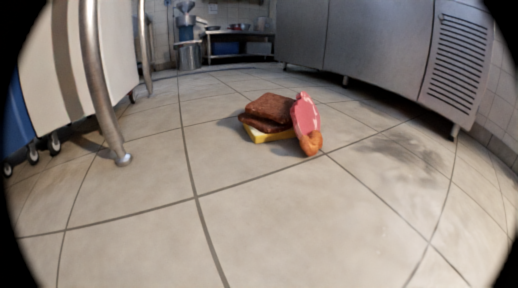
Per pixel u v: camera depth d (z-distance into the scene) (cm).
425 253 15.9
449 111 45.7
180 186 28.3
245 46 266.1
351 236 21.0
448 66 39.4
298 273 17.0
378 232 20.9
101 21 23.9
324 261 18.2
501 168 31.6
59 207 17.5
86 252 13.5
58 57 19.1
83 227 16.7
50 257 8.8
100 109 23.1
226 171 32.5
